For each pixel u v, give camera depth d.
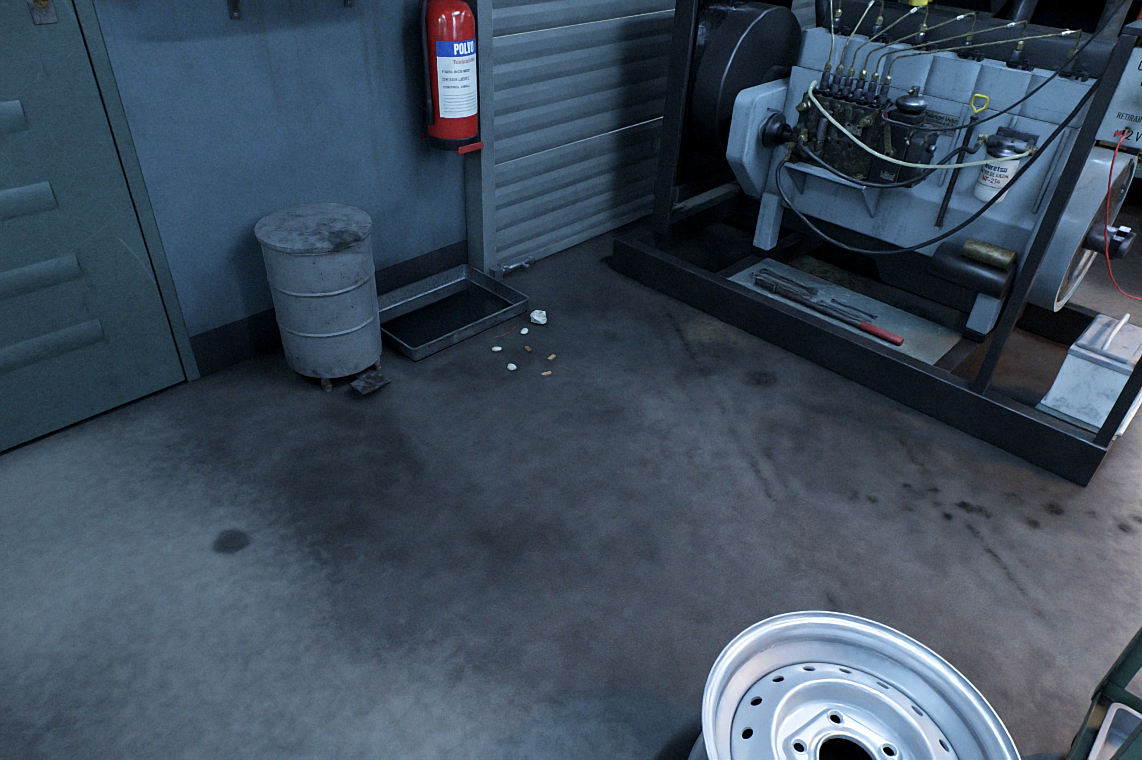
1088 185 1.889
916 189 2.181
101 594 1.502
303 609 1.492
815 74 2.268
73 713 1.300
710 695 1.134
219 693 1.341
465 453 1.890
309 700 1.337
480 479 1.816
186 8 1.694
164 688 1.344
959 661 1.456
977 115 2.009
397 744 1.279
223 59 1.795
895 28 2.158
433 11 2.008
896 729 1.160
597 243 2.916
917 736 1.124
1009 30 1.977
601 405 2.075
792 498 1.806
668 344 2.343
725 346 2.347
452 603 1.518
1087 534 1.748
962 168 2.085
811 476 1.872
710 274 2.477
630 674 1.404
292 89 1.944
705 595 1.560
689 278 2.503
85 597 1.494
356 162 2.167
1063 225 1.905
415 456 1.873
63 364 1.831
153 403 2.002
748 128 2.292
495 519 1.711
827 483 1.854
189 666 1.381
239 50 1.812
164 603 1.491
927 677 1.201
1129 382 1.729
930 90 2.075
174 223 1.875
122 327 1.894
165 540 1.622
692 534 1.698
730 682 1.193
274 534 1.648
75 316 1.804
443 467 1.845
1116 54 1.518
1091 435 1.855
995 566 1.657
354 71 2.044
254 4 1.792
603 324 2.425
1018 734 1.339
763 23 2.379
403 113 2.209
